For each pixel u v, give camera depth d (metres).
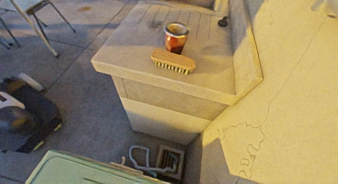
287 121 0.252
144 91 0.590
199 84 0.448
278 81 0.298
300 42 0.269
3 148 0.894
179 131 0.902
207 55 0.533
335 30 0.213
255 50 0.411
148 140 1.151
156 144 1.138
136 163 1.029
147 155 1.066
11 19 1.926
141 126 1.029
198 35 0.604
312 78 0.228
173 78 0.454
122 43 0.535
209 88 0.443
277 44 0.332
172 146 1.138
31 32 1.808
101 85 1.423
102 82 1.445
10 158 1.010
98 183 0.317
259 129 0.320
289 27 0.308
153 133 1.104
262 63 0.373
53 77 1.436
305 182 0.201
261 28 0.424
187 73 0.471
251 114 0.365
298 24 0.286
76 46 1.728
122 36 0.560
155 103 0.657
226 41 0.595
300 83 0.246
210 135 0.644
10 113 0.840
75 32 1.882
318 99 0.211
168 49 0.522
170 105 0.635
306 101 0.227
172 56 0.458
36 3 1.378
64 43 1.746
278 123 0.271
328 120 0.192
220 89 0.444
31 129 0.917
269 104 0.308
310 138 0.208
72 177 0.322
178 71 0.473
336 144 0.178
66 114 1.221
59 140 1.097
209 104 0.544
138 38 0.560
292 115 0.245
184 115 0.684
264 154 0.287
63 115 1.214
